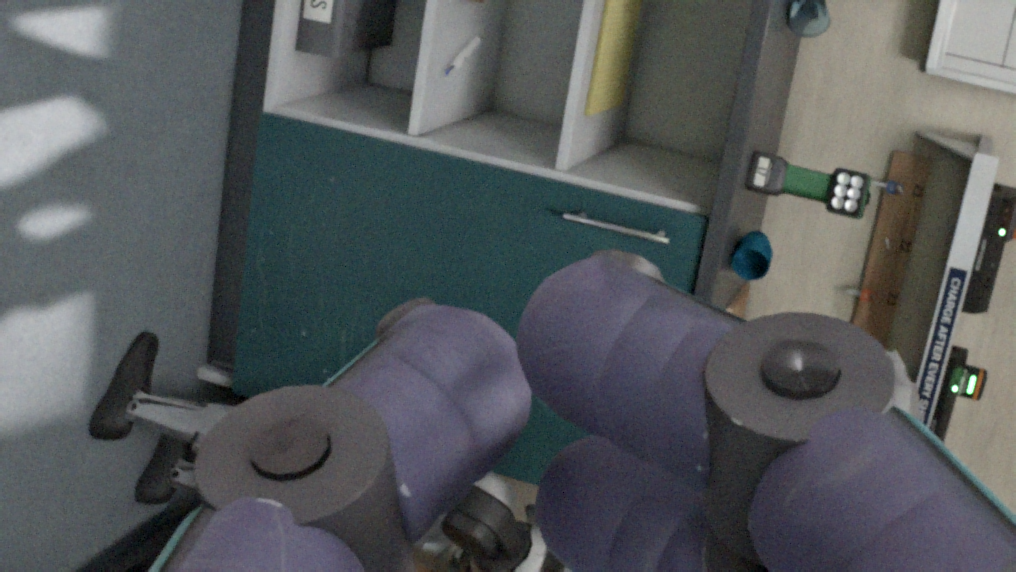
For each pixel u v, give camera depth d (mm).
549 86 2577
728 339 79
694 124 2505
